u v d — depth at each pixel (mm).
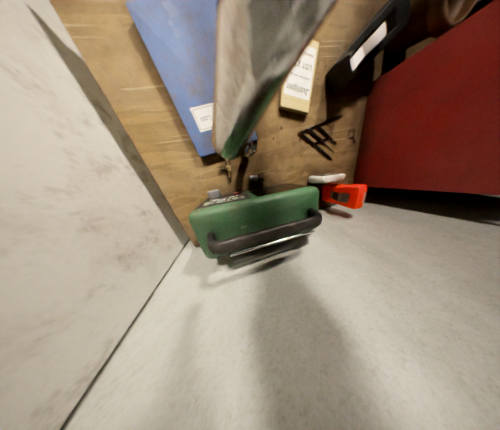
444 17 206
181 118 220
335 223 324
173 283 238
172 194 276
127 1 160
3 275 96
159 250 266
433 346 104
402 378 93
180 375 119
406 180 290
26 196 117
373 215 323
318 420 85
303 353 116
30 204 118
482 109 187
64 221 137
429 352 102
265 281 199
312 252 240
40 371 99
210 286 212
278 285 188
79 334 124
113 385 122
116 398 113
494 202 271
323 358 110
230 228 195
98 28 169
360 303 144
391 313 130
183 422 94
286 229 172
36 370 98
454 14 227
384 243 224
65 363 111
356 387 93
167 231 312
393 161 303
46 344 105
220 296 190
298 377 103
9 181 111
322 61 257
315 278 186
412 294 142
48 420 96
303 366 108
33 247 113
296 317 144
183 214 300
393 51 278
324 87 278
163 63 189
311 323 136
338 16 236
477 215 243
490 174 195
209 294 198
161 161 247
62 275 125
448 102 211
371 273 176
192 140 237
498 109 176
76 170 162
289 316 146
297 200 211
